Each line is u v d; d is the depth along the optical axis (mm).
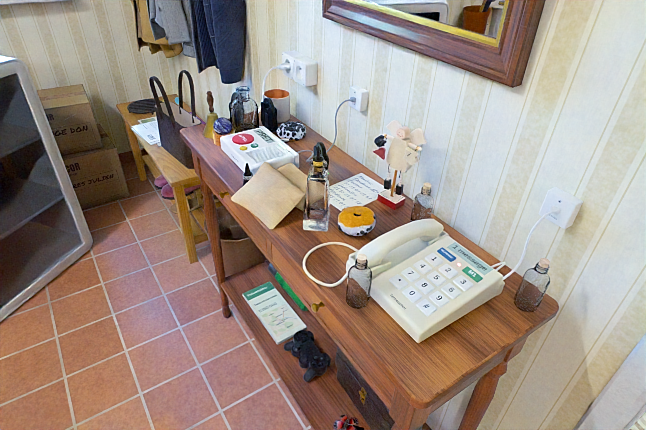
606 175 639
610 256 672
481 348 656
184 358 1540
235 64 1500
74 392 1422
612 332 708
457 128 847
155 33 1808
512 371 929
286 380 1263
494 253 868
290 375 1276
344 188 1005
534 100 696
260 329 1408
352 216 862
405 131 847
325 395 1229
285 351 1343
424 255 757
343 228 850
